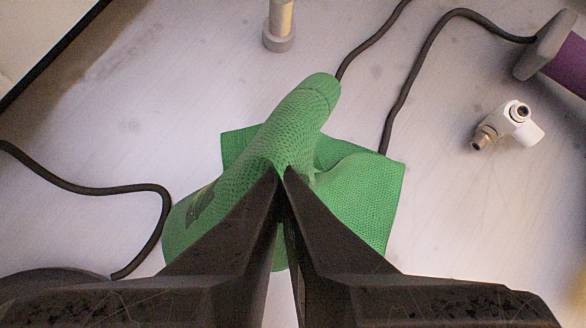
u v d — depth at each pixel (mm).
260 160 125
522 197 358
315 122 155
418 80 373
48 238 315
